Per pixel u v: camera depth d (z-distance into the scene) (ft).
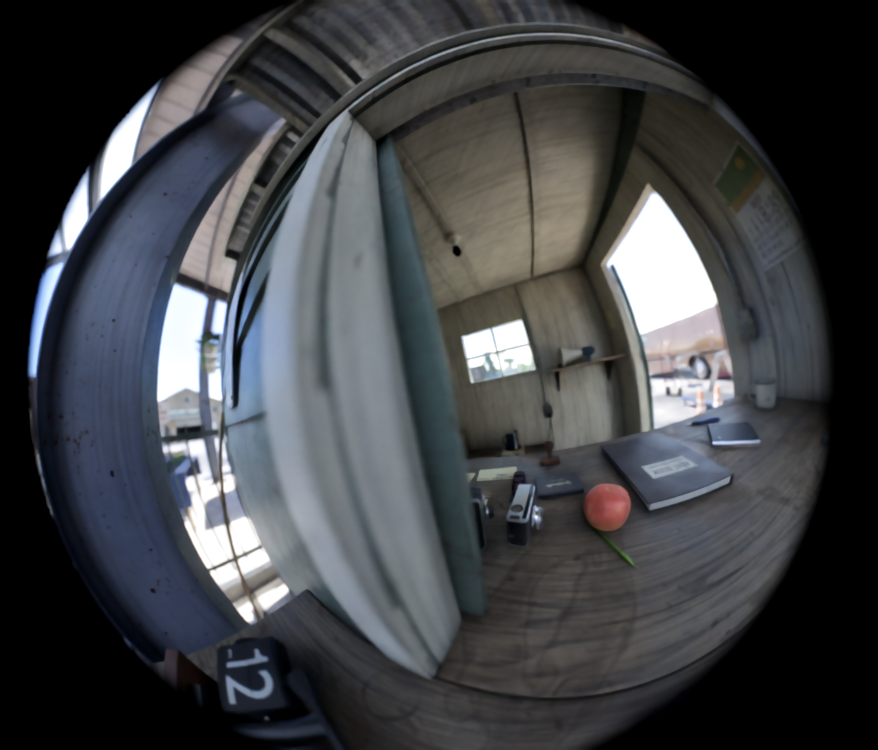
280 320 0.238
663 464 0.642
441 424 0.438
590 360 4.262
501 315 5.896
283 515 0.431
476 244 3.843
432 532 0.396
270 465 0.461
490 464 1.921
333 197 0.295
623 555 0.358
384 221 0.527
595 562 0.419
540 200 2.465
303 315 0.231
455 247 3.384
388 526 0.282
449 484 0.430
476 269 4.829
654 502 0.464
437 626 0.268
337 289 0.299
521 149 1.483
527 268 4.812
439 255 4.142
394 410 0.390
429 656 0.186
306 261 0.238
